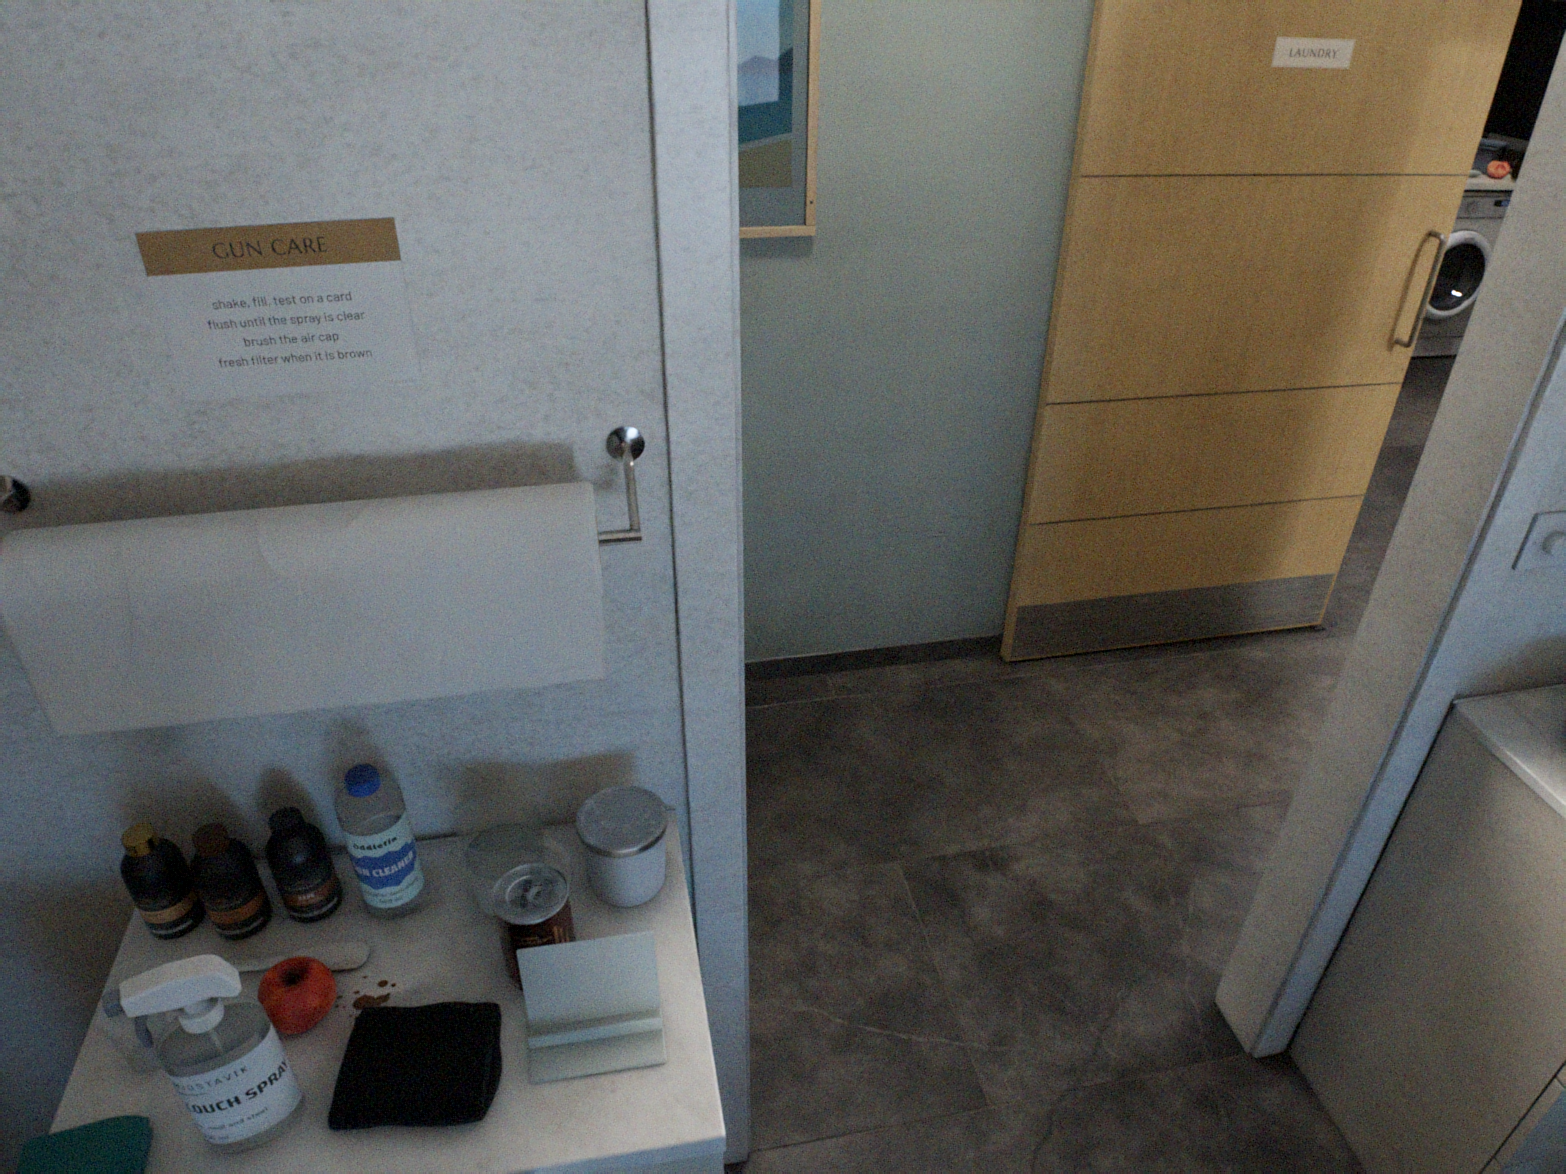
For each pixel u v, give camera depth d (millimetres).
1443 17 2178
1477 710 1430
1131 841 2369
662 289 917
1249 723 2729
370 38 779
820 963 2083
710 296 928
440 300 897
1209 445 2675
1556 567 1358
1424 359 5183
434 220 861
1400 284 2523
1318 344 2572
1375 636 1487
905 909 2201
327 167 822
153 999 780
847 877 2276
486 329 918
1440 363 5138
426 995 1033
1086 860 2320
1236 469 2734
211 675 881
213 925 1080
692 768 1227
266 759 1120
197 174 805
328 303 876
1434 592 1367
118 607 831
